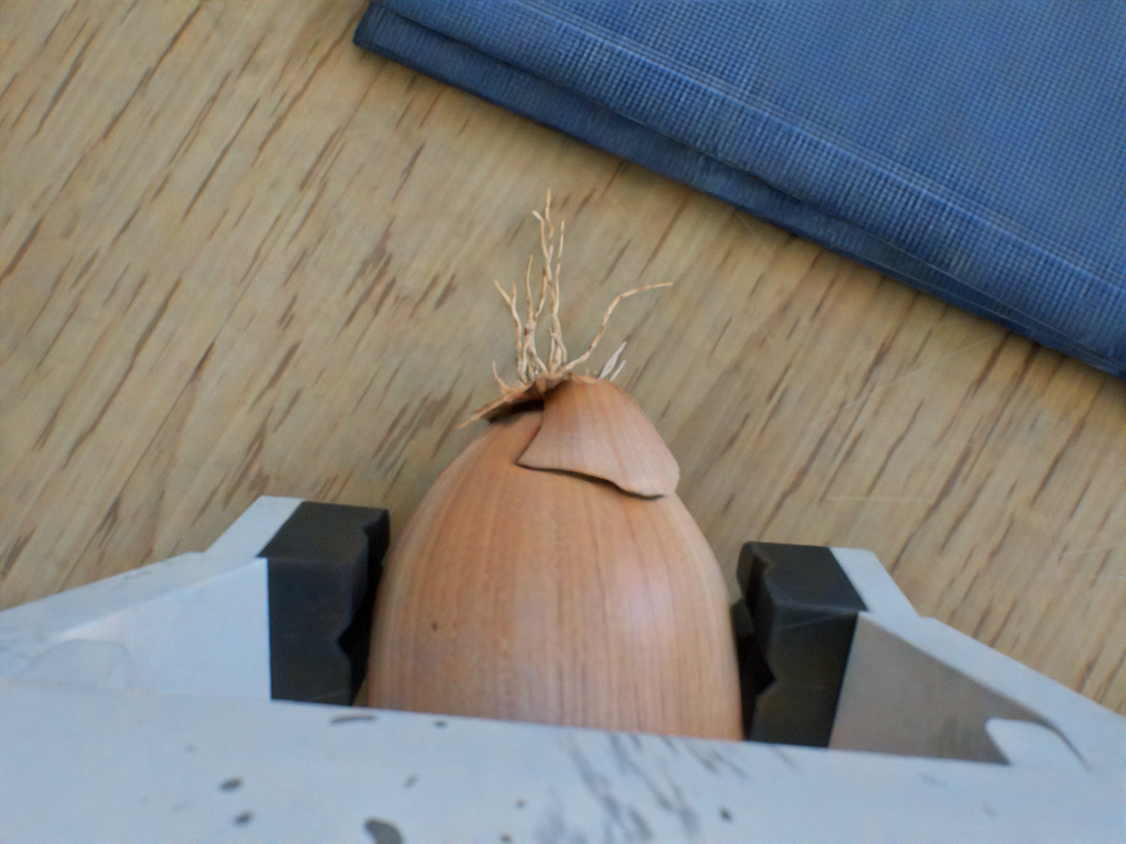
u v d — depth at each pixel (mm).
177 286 121
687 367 115
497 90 116
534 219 119
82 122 125
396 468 116
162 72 125
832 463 112
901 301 114
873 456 112
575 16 114
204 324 120
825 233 111
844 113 110
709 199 117
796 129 110
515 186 119
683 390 114
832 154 110
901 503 111
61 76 126
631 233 117
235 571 75
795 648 81
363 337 118
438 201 120
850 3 112
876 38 111
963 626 109
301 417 117
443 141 121
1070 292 106
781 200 111
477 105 121
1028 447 111
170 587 71
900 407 112
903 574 110
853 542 111
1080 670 107
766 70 112
